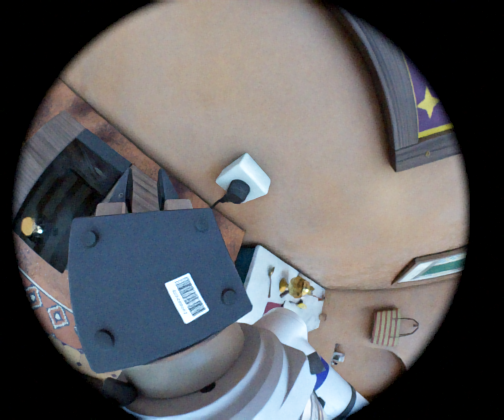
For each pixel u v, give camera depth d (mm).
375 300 667
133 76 111
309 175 201
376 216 200
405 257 252
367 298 735
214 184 308
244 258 547
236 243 424
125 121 200
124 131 227
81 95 119
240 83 118
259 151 199
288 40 60
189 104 156
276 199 281
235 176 207
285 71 92
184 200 75
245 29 58
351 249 339
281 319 176
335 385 65
